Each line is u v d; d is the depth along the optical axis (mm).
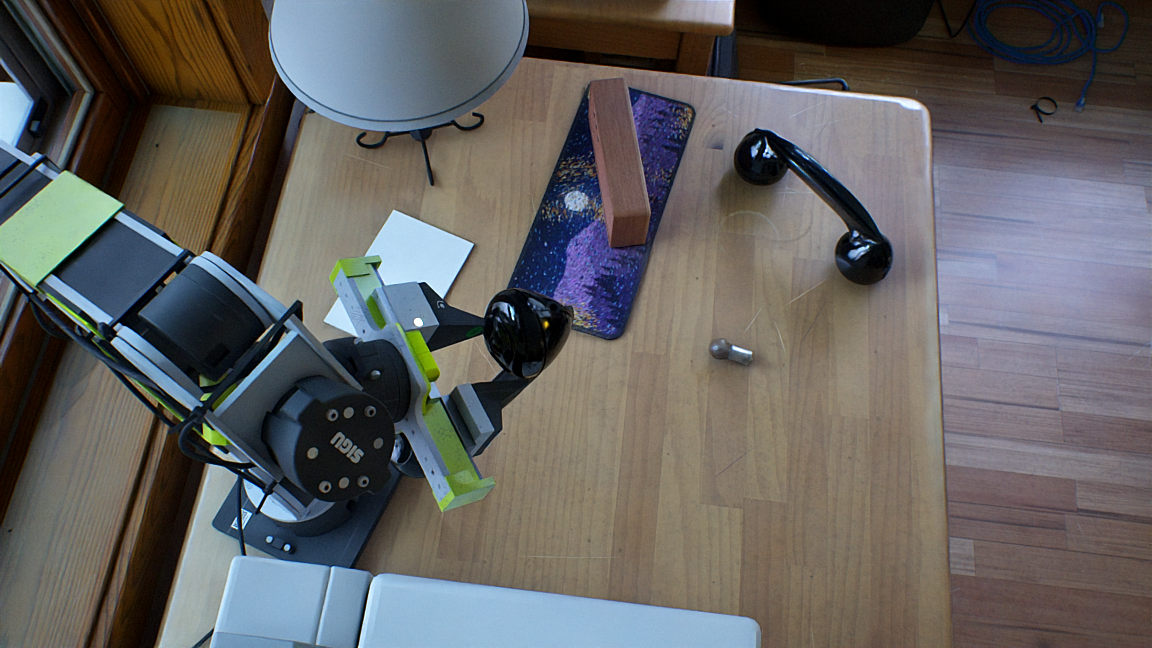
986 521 1735
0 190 656
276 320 556
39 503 940
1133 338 1887
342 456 533
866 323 1066
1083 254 1961
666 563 956
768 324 1063
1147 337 1888
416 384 621
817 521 975
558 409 1019
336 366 555
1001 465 1778
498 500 978
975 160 2049
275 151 1187
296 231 1100
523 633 734
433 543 960
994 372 1853
